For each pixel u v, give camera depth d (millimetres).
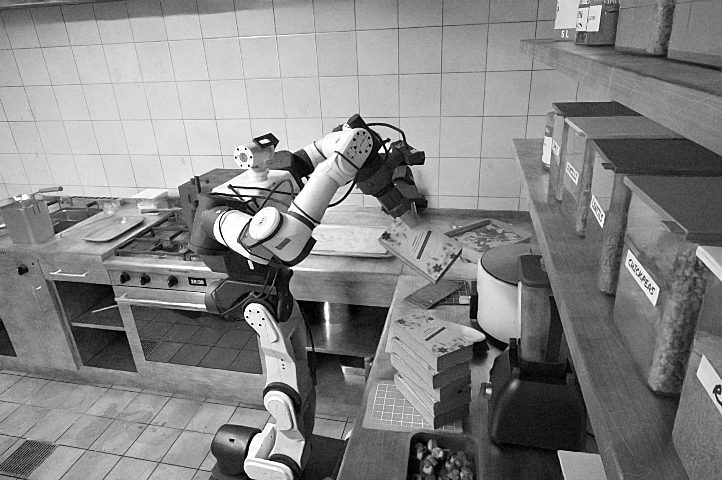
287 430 1646
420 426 1138
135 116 2637
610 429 480
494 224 2178
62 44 2562
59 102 2714
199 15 2329
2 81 2744
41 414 2506
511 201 2347
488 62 2118
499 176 2311
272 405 1601
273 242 976
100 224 2555
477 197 2378
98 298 2676
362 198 2524
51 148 2857
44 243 2342
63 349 2539
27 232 2322
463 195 2391
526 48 1396
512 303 1332
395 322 1186
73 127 2760
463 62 2142
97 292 2666
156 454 2225
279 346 1511
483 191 2359
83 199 2885
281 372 1592
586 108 1067
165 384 2596
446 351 1070
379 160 1069
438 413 1115
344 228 2261
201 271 2079
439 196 2422
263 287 1320
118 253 2247
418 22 2118
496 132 2231
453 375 1097
